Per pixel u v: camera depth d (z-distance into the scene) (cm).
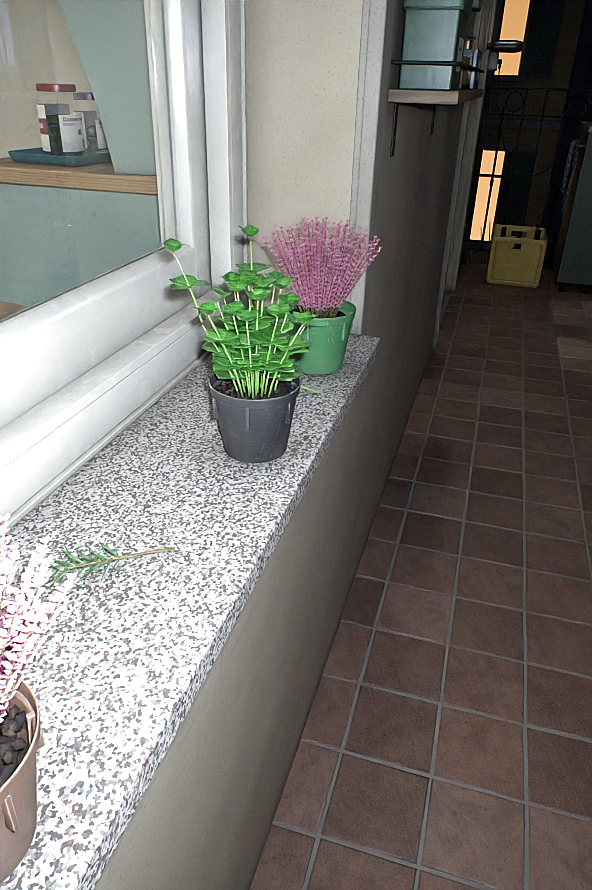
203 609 47.2
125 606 47.3
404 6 95.9
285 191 92.7
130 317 76.0
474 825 104.9
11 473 55.0
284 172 91.5
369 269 97.1
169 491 60.5
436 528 174.6
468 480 196.4
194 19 79.2
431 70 98.9
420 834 103.5
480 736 119.3
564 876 98.5
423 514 180.3
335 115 86.3
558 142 385.4
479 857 100.6
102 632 45.0
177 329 81.0
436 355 285.2
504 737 119.2
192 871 66.6
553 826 105.1
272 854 100.2
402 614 146.0
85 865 31.9
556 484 195.5
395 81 103.8
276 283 58.9
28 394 60.7
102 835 33.2
